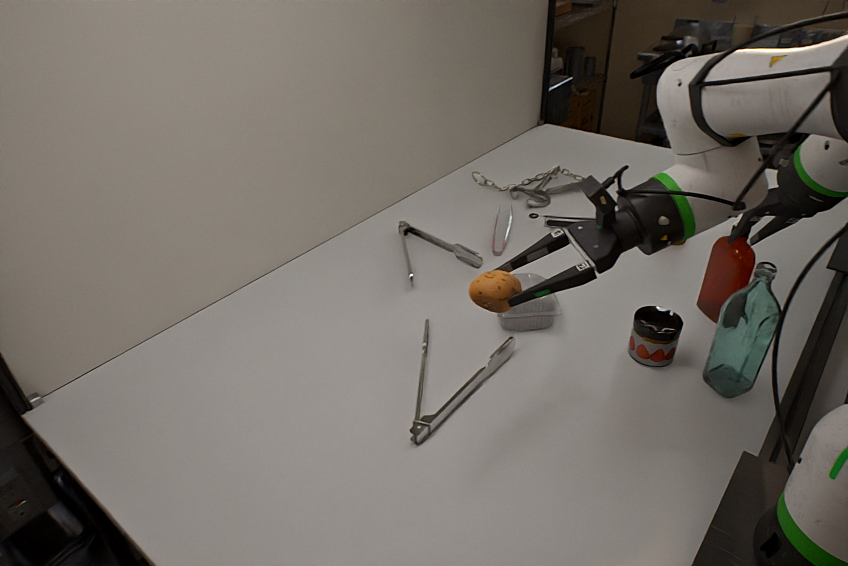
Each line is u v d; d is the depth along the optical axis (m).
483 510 0.855
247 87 1.206
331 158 1.457
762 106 0.638
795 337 1.151
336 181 1.497
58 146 0.968
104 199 1.055
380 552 0.807
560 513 0.847
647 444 0.945
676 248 1.446
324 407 1.039
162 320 1.233
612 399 1.030
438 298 1.305
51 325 1.056
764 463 0.850
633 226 0.820
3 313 0.987
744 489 0.815
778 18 3.149
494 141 2.031
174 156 1.132
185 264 1.231
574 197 1.703
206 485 0.910
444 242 1.455
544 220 1.592
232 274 1.337
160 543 0.830
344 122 1.450
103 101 0.999
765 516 0.750
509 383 1.073
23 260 0.984
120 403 1.066
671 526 0.823
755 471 0.840
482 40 1.782
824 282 1.302
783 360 1.097
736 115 0.676
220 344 1.198
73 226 1.029
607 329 1.193
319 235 1.514
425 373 1.103
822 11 3.023
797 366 1.025
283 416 1.025
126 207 1.092
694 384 1.053
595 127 4.069
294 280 1.388
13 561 1.413
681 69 0.762
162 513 0.871
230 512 0.868
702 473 0.895
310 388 1.081
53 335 1.065
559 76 2.763
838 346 1.124
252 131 1.251
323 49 1.325
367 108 1.496
